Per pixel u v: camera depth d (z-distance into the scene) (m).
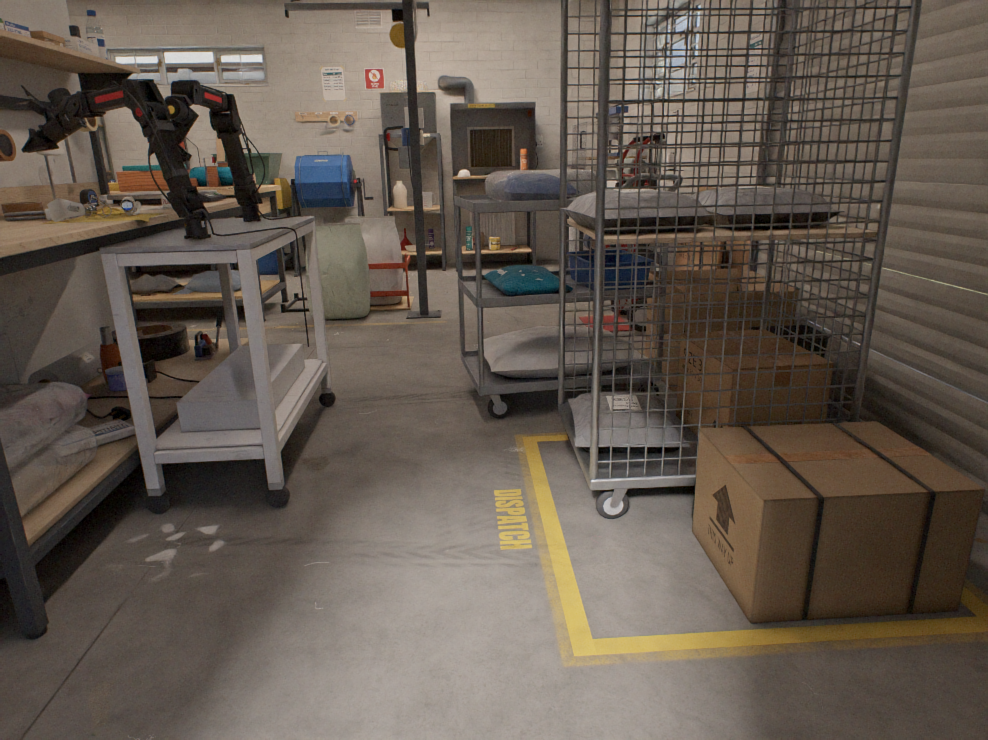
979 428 2.009
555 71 6.543
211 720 1.299
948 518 1.482
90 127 2.889
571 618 1.564
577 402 2.289
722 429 1.811
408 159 4.667
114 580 1.745
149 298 4.514
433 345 3.897
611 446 1.875
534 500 2.109
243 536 1.939
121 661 1.459
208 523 2.013
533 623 1.551
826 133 2.820
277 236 2.138
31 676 1.421
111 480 1.881
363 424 2.747
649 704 1.316
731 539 1.626
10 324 2.488
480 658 1.446
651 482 1.906
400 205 6.384
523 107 6.055
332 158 6.210
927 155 2.225
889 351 2.426
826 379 1.854
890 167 1.686
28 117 2.638
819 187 2.872
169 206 2.493
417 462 2.391
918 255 2.275
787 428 1.809
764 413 1.927
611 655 1.447
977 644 1.457
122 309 1.868
